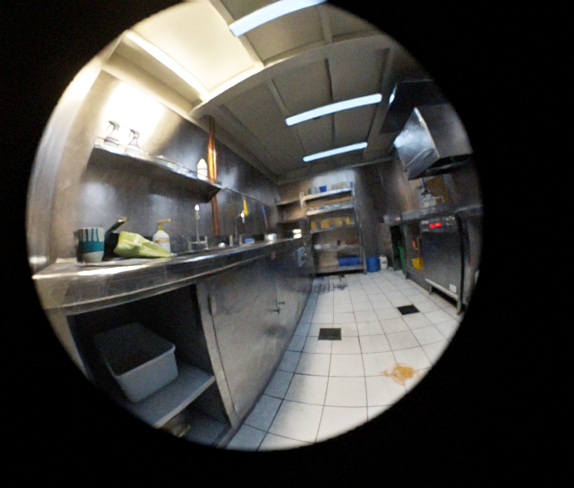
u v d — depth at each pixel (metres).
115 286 0.197
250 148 2.509
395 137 2.077
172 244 1.018
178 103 1.217
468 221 0.548
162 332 0.473
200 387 0.295
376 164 2.694
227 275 0.510
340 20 0.565
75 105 0.340
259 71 0.963
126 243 0.419
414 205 2.135
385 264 2.324
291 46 0.870
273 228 2.940
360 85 1.217
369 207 2.758
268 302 0.751
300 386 0.618
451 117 0.587
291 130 1.923
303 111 1.562
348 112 1.693
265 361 0.613
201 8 0.488
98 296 0.167
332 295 1.886
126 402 0.181
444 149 0.666
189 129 1.333
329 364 0.744
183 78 0.973
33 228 0.168
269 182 3.200
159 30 0.562
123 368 0.305
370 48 0.636
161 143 1.041
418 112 0.751
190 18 0.545
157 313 0.485
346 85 1.253
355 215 2.864
